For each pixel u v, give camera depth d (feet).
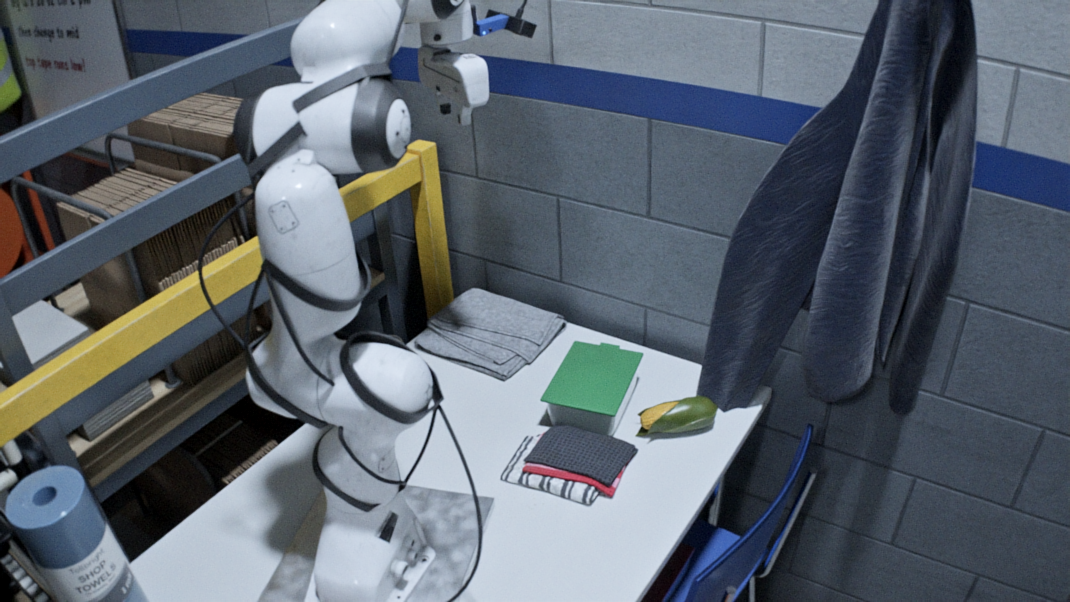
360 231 5.685
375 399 3.177
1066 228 3.508
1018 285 3.805
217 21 6.545
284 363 3.199
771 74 4.107
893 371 4.260
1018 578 4.589
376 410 3.209
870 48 3.443
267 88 3.050
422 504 4.277
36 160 3.531
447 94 4.456
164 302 4.104
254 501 4.426
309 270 2.932
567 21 4.669
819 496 5.293
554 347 5.502
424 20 3.949
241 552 4.103
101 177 9.315
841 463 5.054
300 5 5.876
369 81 2.932
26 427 3.544
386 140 2.909
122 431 4.589
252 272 4.571
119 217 4.045
